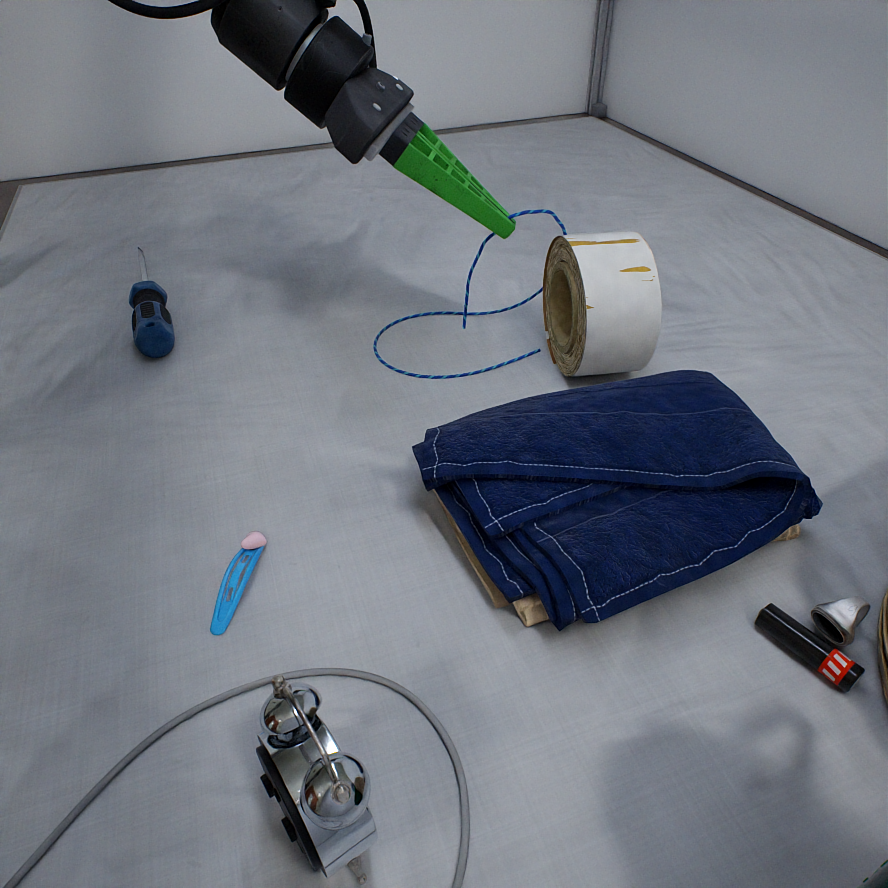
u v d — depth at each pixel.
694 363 0.535
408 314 0.605
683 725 0.305
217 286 0.655
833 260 0.675
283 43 0.405
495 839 0.270
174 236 0.752
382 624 0.350
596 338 0.459
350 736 0.304
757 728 0.304
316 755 0.235
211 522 0.409
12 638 0.348
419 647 0.339
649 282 0.453
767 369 0.526
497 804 0.280
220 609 0.355
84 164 0.933
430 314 0.601
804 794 0.281
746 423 0.375
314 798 0.218
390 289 0.643
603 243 0.464
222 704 0.317
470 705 0.315
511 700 0.316
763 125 0.808
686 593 0.362
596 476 0.364
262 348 0.564
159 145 0.950
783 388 0.506
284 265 0.689
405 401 0.502
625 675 0.325
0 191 0.882
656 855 0.265
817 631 0.342
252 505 0.420
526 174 0.893
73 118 0.896
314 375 0.531
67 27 0.837
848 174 0.716
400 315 0.604
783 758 0.293
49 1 0.817
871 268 0.659
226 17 0.401
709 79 0.874
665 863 0.262
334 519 0.409
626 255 0.457
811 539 0.390
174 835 0.273
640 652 0.335
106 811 0.281
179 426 0.484
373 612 0.356
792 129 0.770
